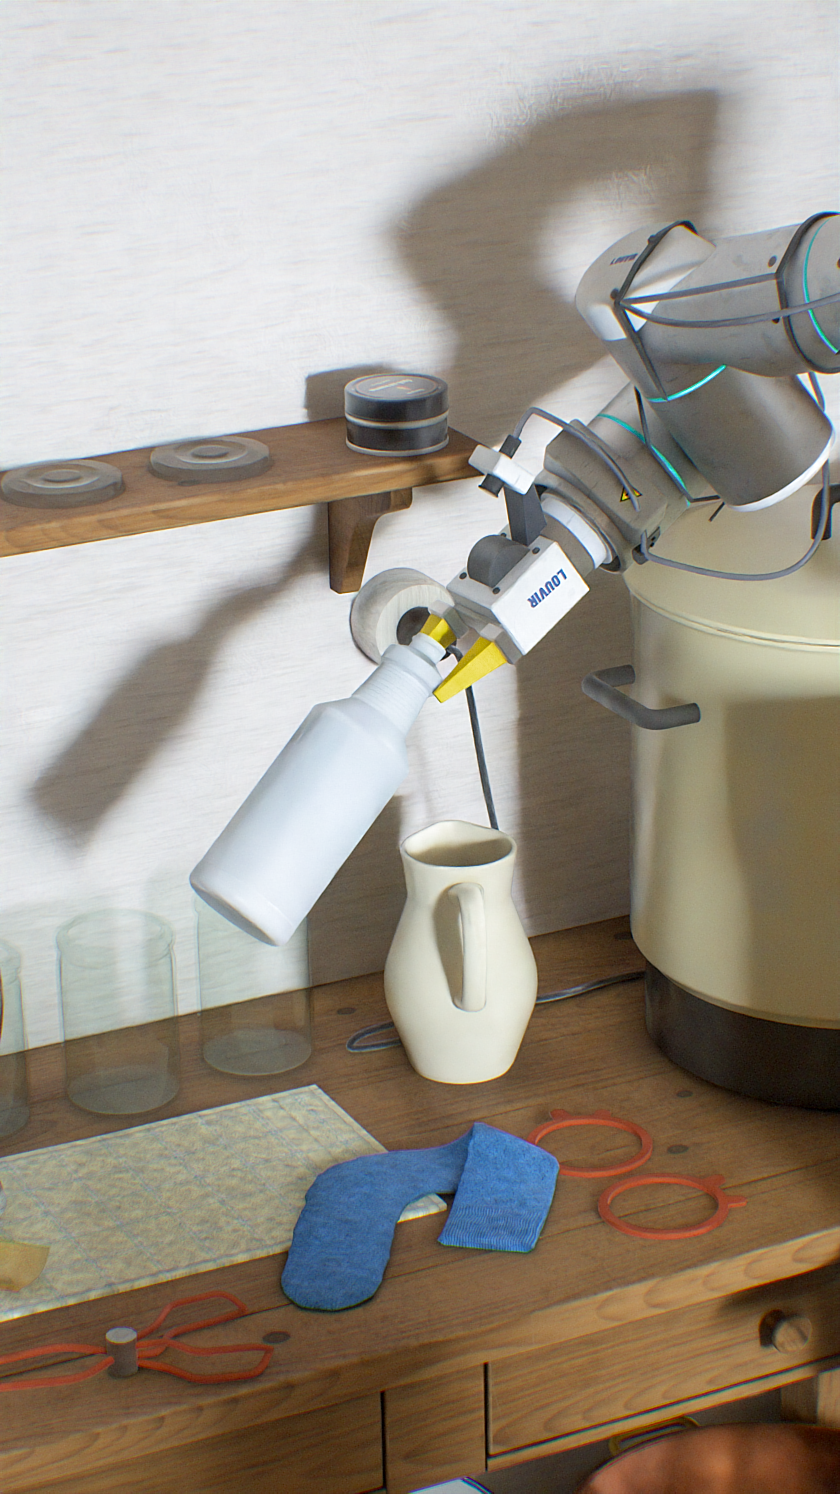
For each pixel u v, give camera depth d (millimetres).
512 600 2770
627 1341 2797
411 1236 2800
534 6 3034
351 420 2965
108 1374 2616
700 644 2878
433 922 2995
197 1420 2583
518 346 3127
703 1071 3020
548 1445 2794
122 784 3085
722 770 2897
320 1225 2794
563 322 3140
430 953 2996
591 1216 2824
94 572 3013
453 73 3020
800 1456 3430
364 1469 2721
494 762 3246
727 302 2604
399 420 2943
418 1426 2731
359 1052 3100
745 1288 2776
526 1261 2761
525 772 3264
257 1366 2610
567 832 3304
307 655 3127
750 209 3190
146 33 2886
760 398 2709
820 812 2867
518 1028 3030
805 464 2735
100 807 3082
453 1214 2816
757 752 2872
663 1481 3417
